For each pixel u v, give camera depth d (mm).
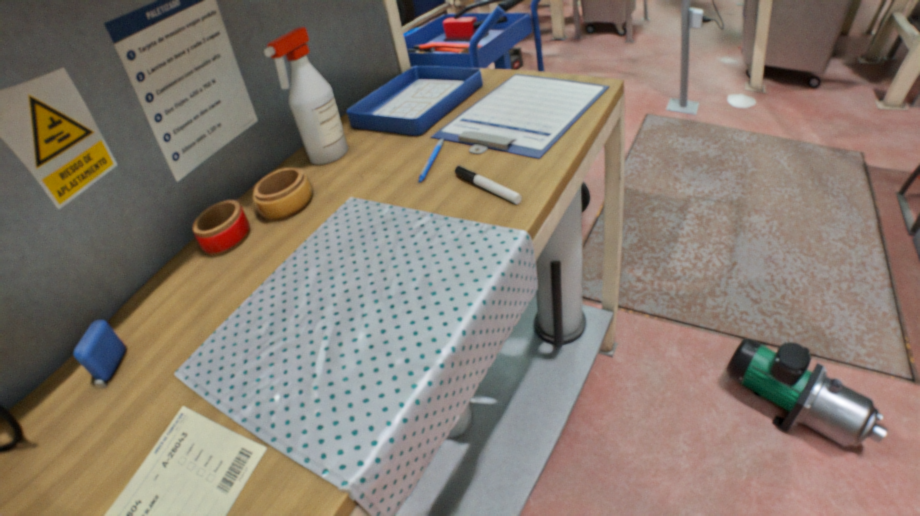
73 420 546
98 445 510
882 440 1112
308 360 569
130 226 723
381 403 508
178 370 587
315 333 600
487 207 734
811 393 1099
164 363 604
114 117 653
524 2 3799
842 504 1022
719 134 2408
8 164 539
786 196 1946
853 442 1050
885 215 1742
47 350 623
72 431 532
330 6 993
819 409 1092
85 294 667
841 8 2309
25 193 562
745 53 2773
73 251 638
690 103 2708
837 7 2315
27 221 571
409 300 616
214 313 664
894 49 2816
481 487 1096
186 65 743
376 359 554
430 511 1068
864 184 1909
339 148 927
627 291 1728
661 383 1428
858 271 1552
